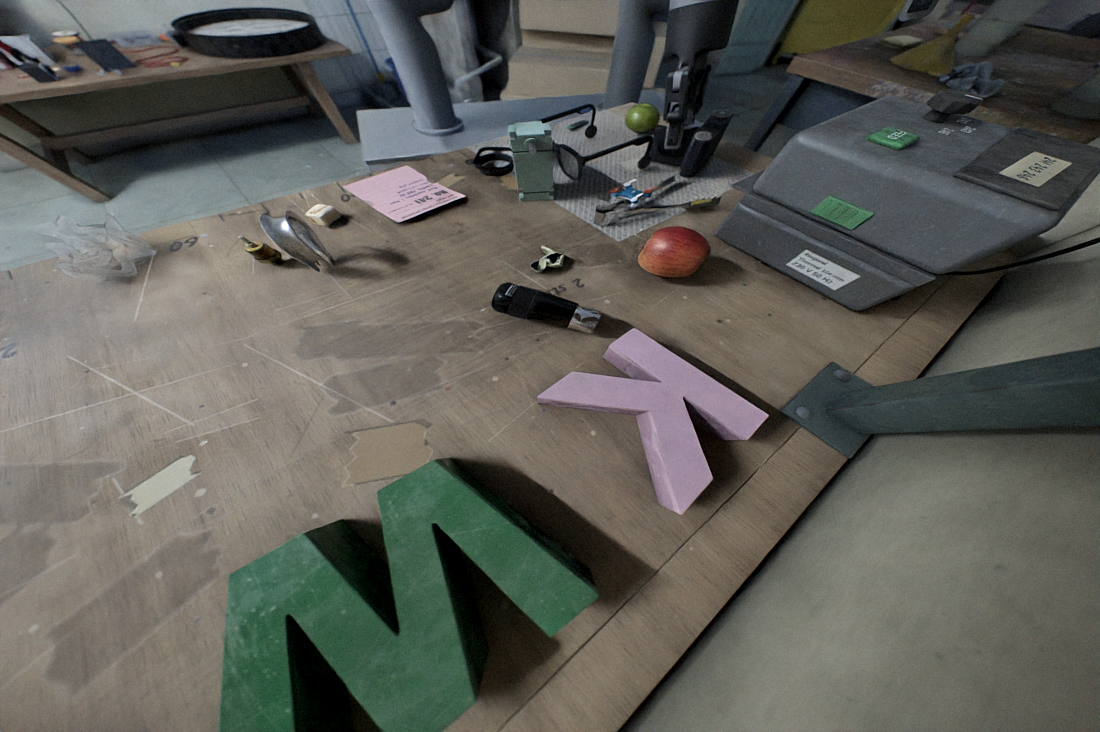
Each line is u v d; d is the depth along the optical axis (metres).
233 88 1.845
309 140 1.936
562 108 0.862
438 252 0.366
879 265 0.285
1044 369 0.159
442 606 0.164
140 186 1.610
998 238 0.221
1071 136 0.506
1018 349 0.267
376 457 0.238
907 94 0.596
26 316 0.296
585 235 0.394
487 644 0.182
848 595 0.171
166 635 0.180
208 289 0.322
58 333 0.287
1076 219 0.385
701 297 0.343
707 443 0.254
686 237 0.298
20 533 0.204
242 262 0.345
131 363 0.273
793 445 0.256
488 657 0.180
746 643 0.183
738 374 0.291
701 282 0.356
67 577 0.192
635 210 0.398
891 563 0.173
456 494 0.193
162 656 0.175
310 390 0.266
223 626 0.183
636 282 0.352
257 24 1.592
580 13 1.585
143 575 0.194
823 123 0.270
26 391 0.256
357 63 2.060
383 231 0.383
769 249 0.349
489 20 2.128
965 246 0.235
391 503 0.189
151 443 0.237
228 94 1.853
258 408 0.255
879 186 0.247
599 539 0.214
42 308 0.301
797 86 0.701
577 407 0.256
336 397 0.263
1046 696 0.103
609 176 0.473
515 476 0.234
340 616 0.160
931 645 0.132
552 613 0.164
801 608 0.181
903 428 0.226
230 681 0.146
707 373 0.290
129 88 1.639
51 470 0.225
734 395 0.238
